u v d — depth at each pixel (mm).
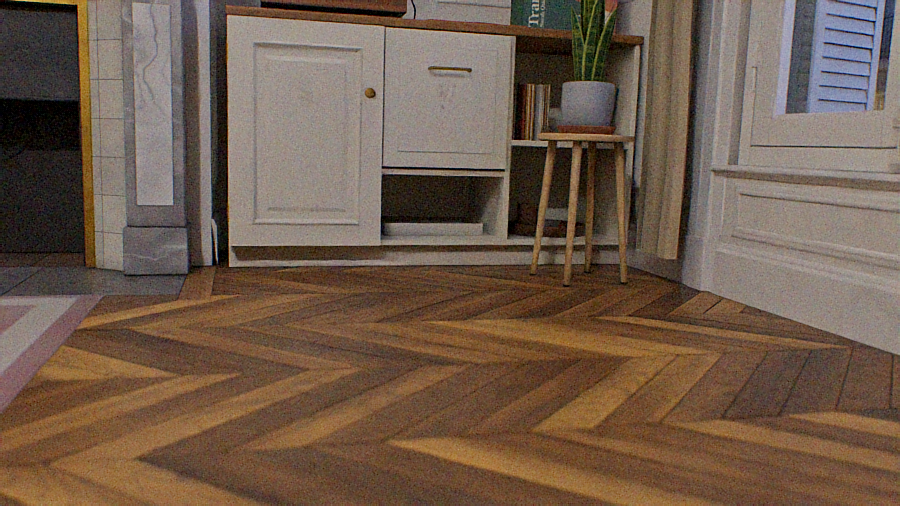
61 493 826
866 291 1604
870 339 1594
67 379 1207
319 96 2214
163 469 894
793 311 1817
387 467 919
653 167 2190
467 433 1036
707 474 932
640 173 2532
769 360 1453
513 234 2608
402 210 2763
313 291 1971
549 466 937
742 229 2016
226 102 2596
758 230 1963
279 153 2209
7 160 2387
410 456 954
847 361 1464
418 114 2307
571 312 1823
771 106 1963
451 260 2465
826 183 1722
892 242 1558
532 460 953
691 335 1630
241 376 1251
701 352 1495
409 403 1147
